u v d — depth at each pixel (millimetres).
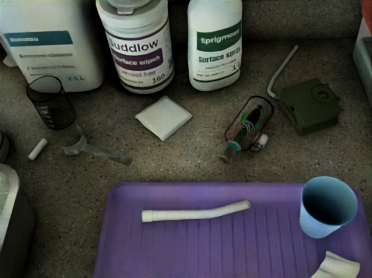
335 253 476
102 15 538
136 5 529
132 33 545
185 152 581
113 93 662
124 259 484
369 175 542
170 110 624
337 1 650
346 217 450
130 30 543
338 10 665
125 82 644
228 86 658
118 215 518
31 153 581
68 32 553
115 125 619
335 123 593
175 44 727
